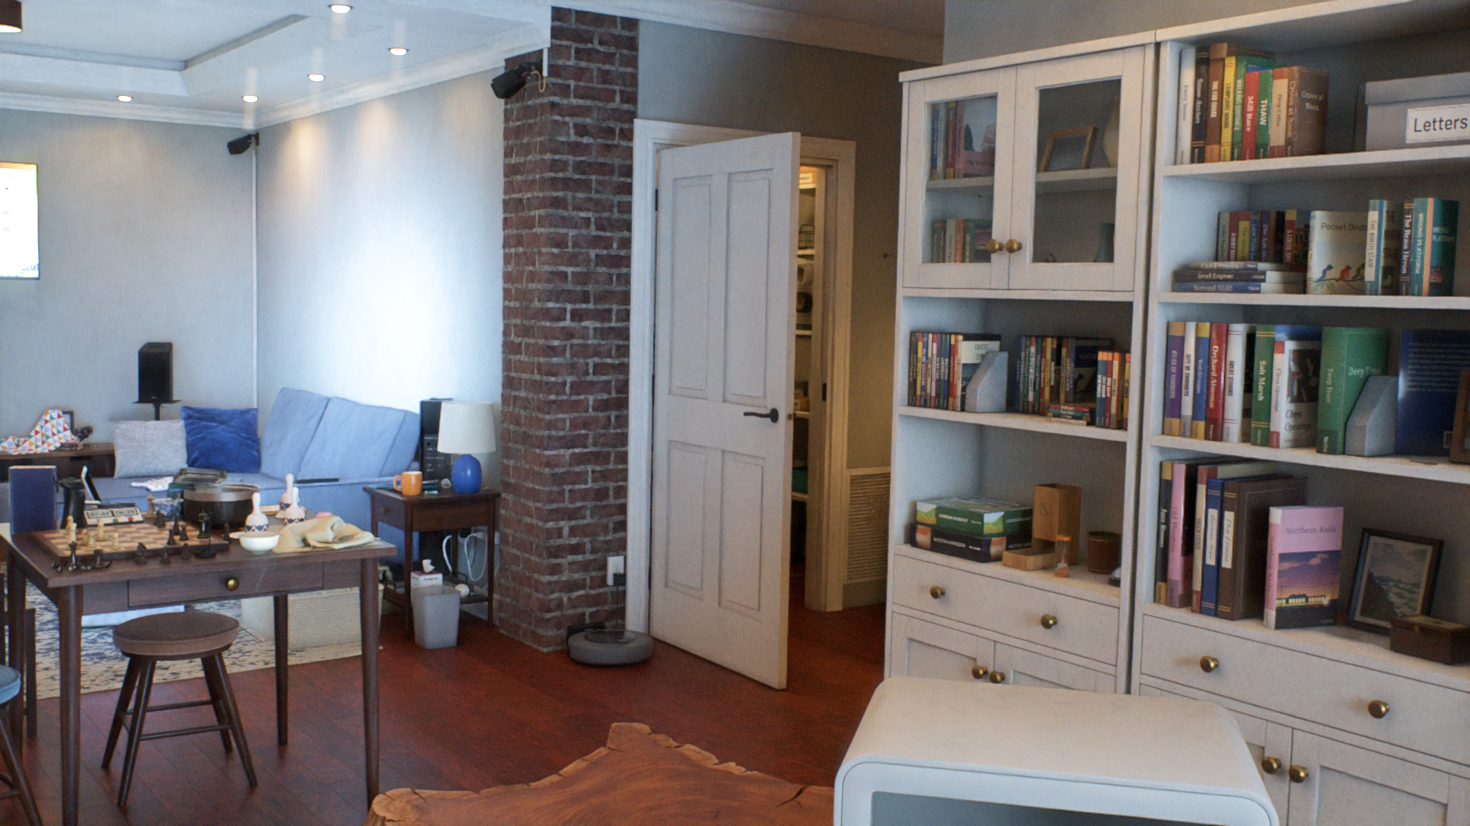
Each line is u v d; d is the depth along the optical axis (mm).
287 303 8245
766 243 5130
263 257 8582
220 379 8622
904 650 3622
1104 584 3205
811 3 5779
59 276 8056
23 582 3934
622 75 5616
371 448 6642
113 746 4169
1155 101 2963
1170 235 2964
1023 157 3245
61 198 8030
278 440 7603
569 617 5673
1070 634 3173
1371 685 2594
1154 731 1862
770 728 4699
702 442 5515
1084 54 3100
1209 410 2887
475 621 6104
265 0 5057
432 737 4527
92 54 7433
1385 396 2661
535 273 5578
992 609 3366
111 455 7871
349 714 4749
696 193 5515
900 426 3623
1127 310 3389
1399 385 2691
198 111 8360
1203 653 2888
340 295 7541
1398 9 2556
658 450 5797
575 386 5604
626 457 5772
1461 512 2751
